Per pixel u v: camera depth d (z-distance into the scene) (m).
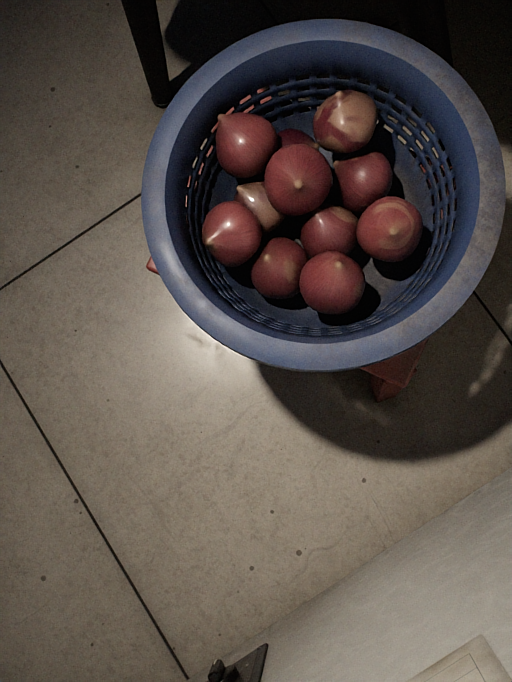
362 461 0.818
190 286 0.532
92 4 0.922
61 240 0.887
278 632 0.680
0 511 0.854
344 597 0.650
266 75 0.570
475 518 0.625
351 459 0.820
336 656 0.511
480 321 0.823
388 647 0.464
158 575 0.826
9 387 0.872
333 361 0.515
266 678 0.566
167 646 0.817
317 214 0.577
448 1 0.873
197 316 0.530
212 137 0.589
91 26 0.918
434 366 0.823
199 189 0.599
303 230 0.593
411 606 0.512
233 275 0.630
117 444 0.850
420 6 0.546
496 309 0.823
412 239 0.554
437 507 0.804
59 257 0.885
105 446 0.851
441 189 0.581
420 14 0.555
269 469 0.828
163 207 0.542
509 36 0.860
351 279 0.545
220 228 0.555
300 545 0.814
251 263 0.596
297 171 0.541
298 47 0.551
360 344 0.514
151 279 0.870
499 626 0.390
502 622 0.393
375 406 0.824
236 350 0.526
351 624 0.560
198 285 0.536
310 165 0.543
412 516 0.805
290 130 0.601
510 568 0.461
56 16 0.925
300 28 0.546
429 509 0.804
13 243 0.893
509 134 0.846
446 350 0.823
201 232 0.607
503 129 0.848
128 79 0.904
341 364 0.516
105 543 0.837
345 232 0.576
